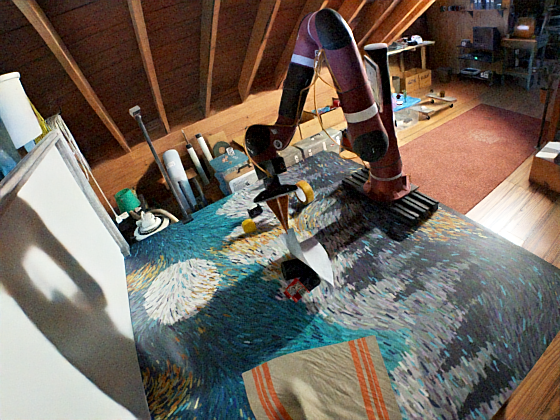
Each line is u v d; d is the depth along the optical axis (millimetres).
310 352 817
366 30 2930
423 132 3241
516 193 2069
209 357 872
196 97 2952
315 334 863
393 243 1081
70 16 1200
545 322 663
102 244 1181
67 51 1357
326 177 1565
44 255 653
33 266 577
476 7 3673
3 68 1223
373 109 863
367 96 836
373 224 1191
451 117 3417
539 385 1029
